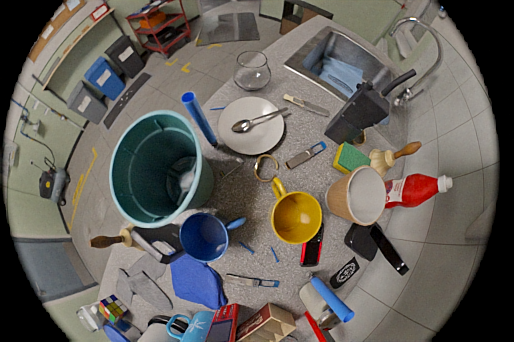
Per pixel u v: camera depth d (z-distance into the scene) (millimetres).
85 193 1201
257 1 2134
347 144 311
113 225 1135
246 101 357
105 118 1424
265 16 1836
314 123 361
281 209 313
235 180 330
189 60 1587
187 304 260
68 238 959
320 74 605
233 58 1569
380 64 469
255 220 312
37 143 549
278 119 345
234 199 321
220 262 290
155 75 1551
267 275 283
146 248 157
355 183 287
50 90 499
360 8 857
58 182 971
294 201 314
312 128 358
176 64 1580
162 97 1454
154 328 184
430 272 89
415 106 337
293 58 413
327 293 177
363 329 131
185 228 235
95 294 730
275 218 309
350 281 269
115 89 1395
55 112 722
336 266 282
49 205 863
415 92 343
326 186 326
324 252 292
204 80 1489
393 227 271
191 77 1507
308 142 349
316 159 340
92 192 1207
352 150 307
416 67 331
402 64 493
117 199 166
